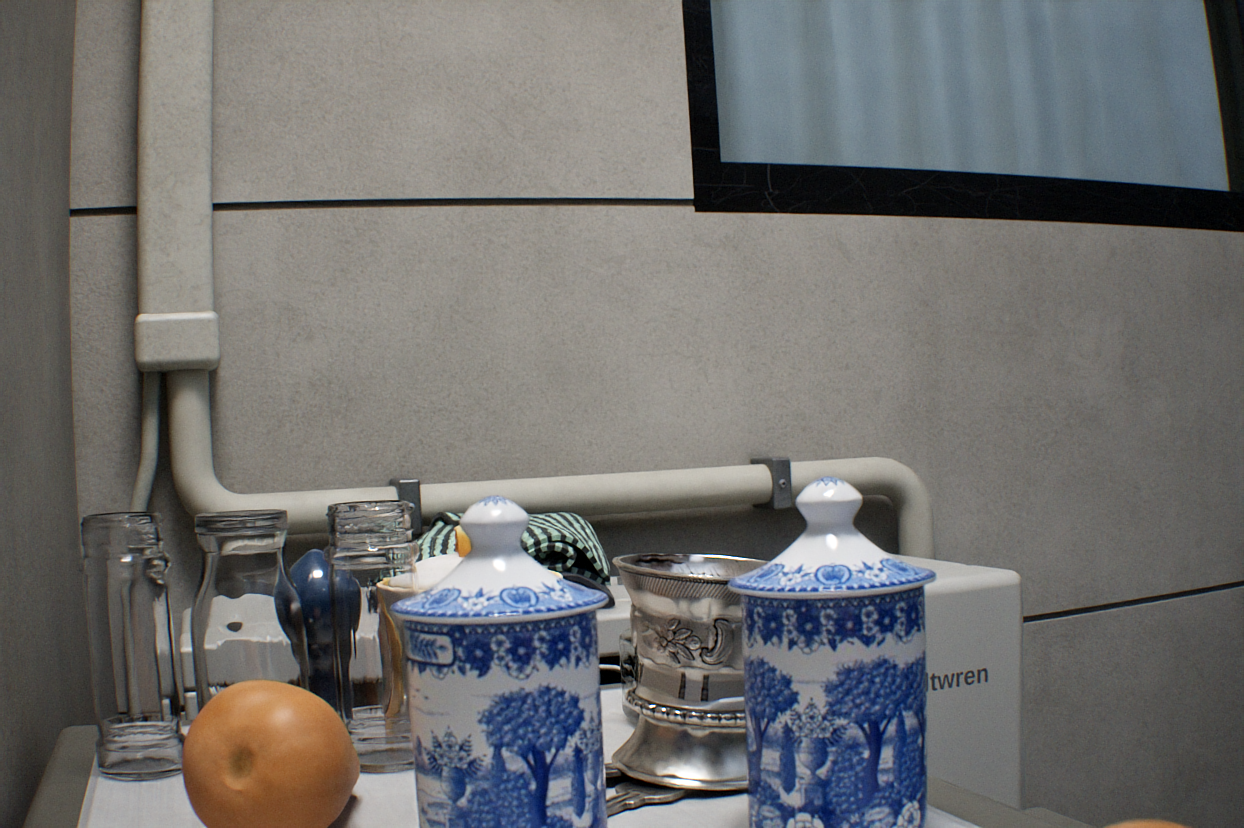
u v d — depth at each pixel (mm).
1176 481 1521
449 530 1079
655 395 1316
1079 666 1472
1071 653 1468
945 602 1036
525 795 438
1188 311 1532
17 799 606
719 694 564
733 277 1343
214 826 472
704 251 1334
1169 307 1522
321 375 1216
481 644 438
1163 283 1519
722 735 563
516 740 438
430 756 448
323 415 1216
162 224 1113
